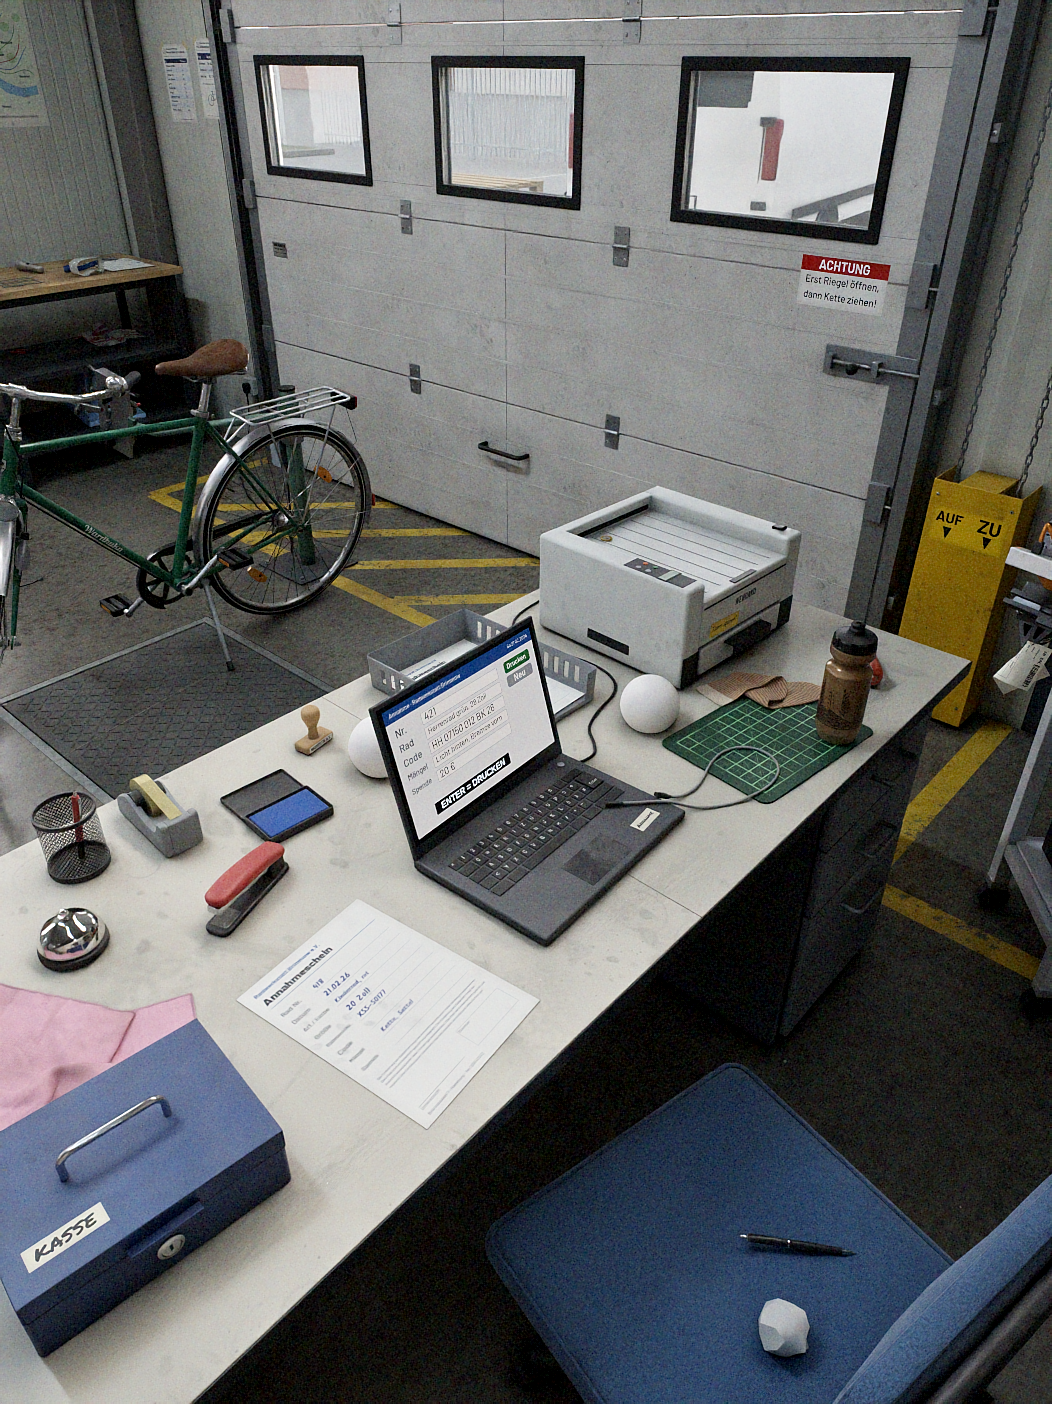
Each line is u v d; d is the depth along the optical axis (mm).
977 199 2445
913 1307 804
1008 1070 2012
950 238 2505
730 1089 1443
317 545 4137
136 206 4926
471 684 1425
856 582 3110
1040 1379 1542
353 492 4661
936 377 2671
